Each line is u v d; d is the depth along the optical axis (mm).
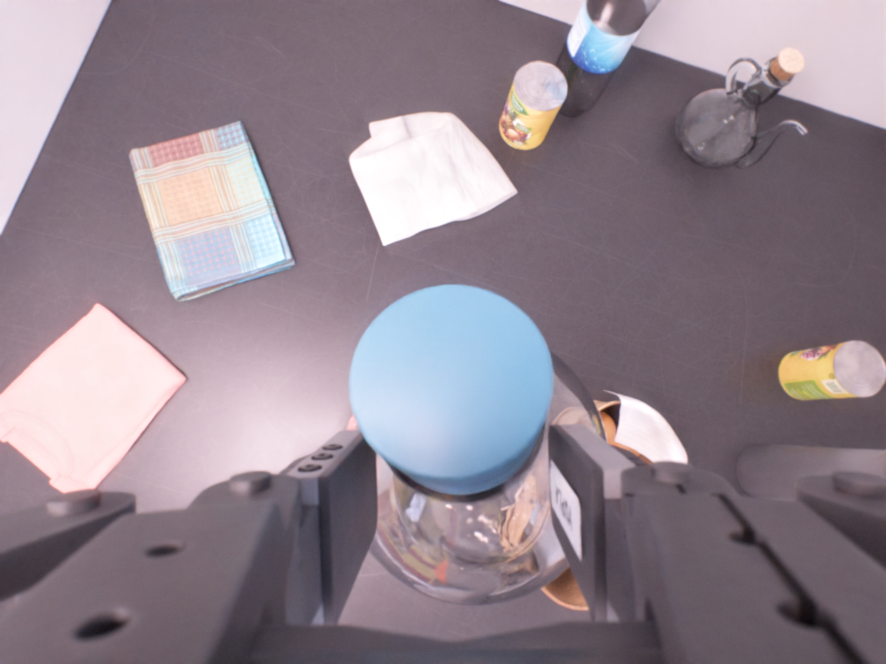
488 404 79
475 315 85
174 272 693
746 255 804
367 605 666
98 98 740
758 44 783
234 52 772
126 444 663
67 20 701
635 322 767
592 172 801
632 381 752
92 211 713
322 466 76
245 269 703
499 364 81
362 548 92
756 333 785
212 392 690
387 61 796
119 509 57
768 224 817
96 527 55
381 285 737
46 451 655
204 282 691
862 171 851
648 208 800
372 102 782
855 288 815
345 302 728
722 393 763
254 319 711
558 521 98
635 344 762
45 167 716
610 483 70
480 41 818
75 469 648
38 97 691
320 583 71
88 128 731
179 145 725
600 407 605
